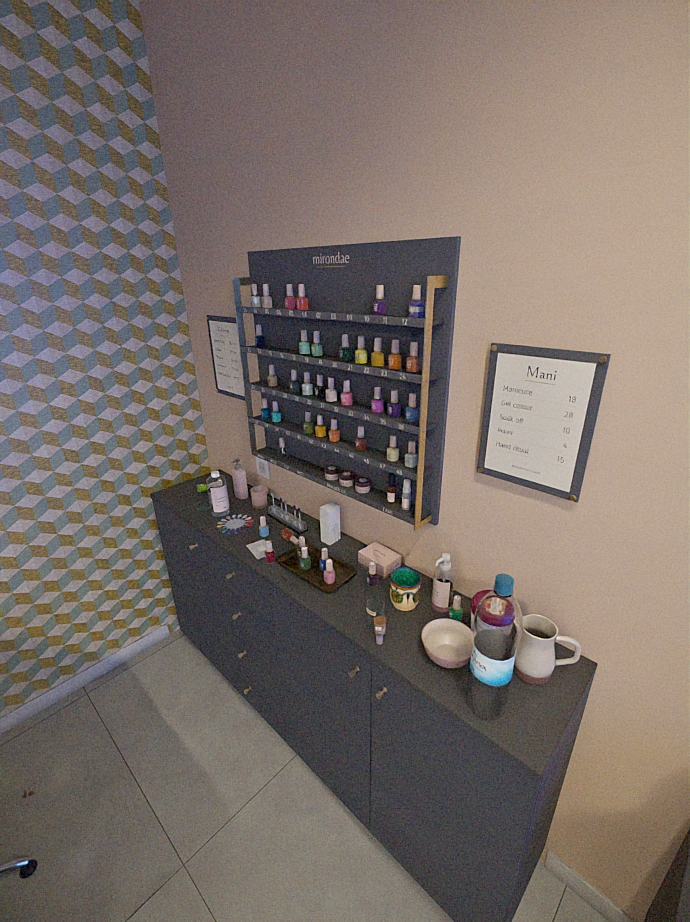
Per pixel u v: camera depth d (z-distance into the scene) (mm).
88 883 1356
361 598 1266
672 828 1042
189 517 1705
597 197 780
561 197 818
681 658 913
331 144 1133
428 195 994
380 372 1121
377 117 1024
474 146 896
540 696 967
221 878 1361
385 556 1372
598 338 844
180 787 1605
